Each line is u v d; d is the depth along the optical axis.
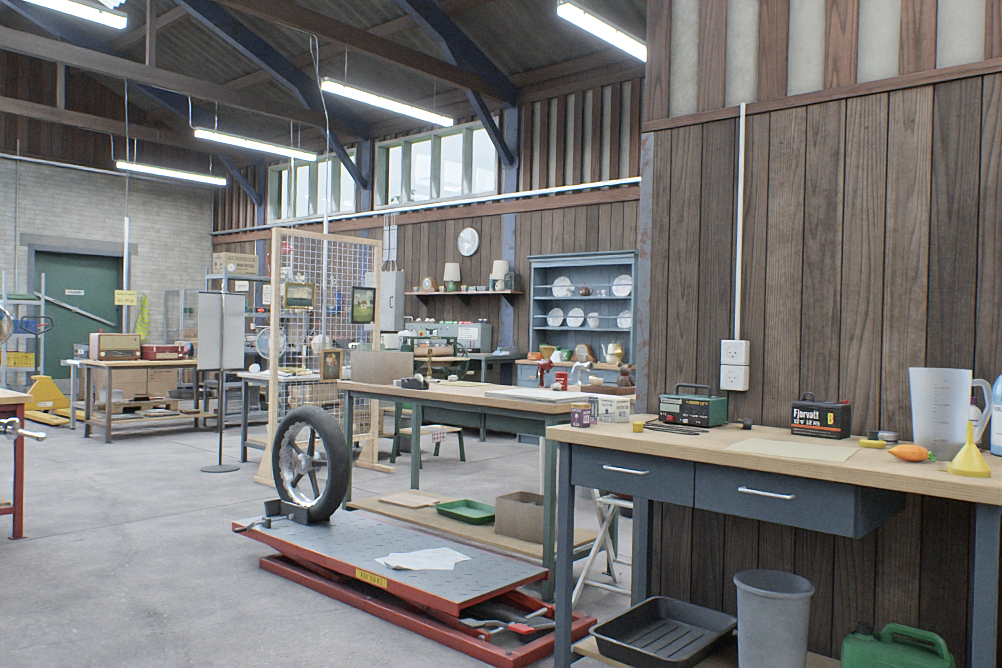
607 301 7.672
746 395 2.602
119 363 7.293
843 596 2.389
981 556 1.649
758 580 2.279
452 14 7.622
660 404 2.554
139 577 3.548
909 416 2.270
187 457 6.642
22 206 10.795
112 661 2.677
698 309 2.731
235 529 3.706
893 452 1.875
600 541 3.439
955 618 2.188
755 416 2.581
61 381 11.465
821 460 1.885
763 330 2.566
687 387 2.748
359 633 2.966
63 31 9.728
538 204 8.260
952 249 2.199
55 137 11.112
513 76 8.488
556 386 3.968
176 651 2.768
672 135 2.794
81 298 11.649
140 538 4.175
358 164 10.371
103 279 11.883
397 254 9.822
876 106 2.335
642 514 2.775
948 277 2.205
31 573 3.569
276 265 5.544
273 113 9.133
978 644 1.652
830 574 2.415
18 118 10.750
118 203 11.782
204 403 8.571
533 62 8.229
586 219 7.875
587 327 7.736
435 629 2.905
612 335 7.630
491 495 5.425
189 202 12.636
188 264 12.649
